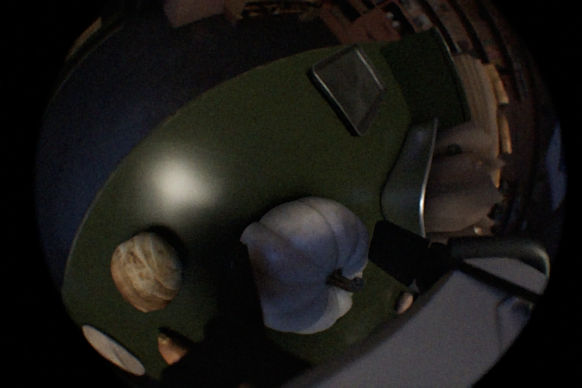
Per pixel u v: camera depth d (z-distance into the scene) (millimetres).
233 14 738
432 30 140
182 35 657
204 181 106
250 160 125
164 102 698
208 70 827
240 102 118
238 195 120
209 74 835
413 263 71
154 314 71
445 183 158
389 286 276
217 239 111
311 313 74
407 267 75
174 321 81
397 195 198
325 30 1396
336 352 201
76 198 322
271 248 79
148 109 643
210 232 108
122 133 555
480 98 161
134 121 597
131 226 73
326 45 1394
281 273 74
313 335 165
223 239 113
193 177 102
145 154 80
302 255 80
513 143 856
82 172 364
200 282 100
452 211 146
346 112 179
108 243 58
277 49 1091
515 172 973
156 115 680
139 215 78
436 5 534
